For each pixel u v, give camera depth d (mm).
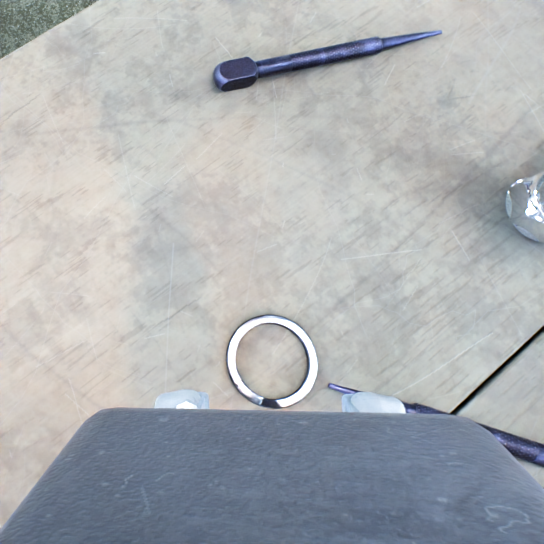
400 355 198
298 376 195
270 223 211
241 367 195
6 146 217
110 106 223
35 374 192
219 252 207
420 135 224
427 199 216
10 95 223
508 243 212
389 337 200
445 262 209
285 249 208
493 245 212
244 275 205
